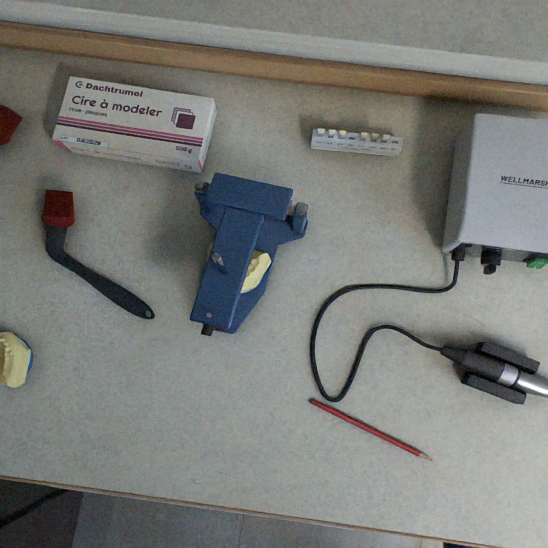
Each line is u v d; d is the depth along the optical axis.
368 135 0.830
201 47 0.830
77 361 0.800
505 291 0.815
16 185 0.846
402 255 0.825
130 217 0.837
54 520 1.259
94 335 0.807
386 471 0.772
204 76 0.876
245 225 0.710
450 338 0.804
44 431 0.784
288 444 0.779
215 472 0.773
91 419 0.786
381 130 0.859
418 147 0.854
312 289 0.817
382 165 0.849
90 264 0.825
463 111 0.864
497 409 0.786
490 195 0.742
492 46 0.359
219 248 0.705
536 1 0.365
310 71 0.834
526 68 0.364
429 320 0.808
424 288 0.816
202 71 0.878
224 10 0.365
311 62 0.825
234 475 0.772
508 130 0.758
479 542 0.756
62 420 0.786
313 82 0.864
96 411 0.788
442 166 0.849
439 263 0.823
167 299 0.815
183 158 0.806
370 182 0.845
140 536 1.509
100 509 1.522
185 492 0.769
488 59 0.359
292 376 0.795
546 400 0.788
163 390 0.793
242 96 0.870
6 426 0.785
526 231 0.733
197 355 0.801
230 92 0.871
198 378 0.795
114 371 0.798
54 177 0.848
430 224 0.833
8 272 0.823
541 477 0.770
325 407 0.781
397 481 0.770
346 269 0.822
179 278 0.821
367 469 0.773
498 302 0.812
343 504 0.765
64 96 0.824
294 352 0.801
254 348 0.802
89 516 1.519
